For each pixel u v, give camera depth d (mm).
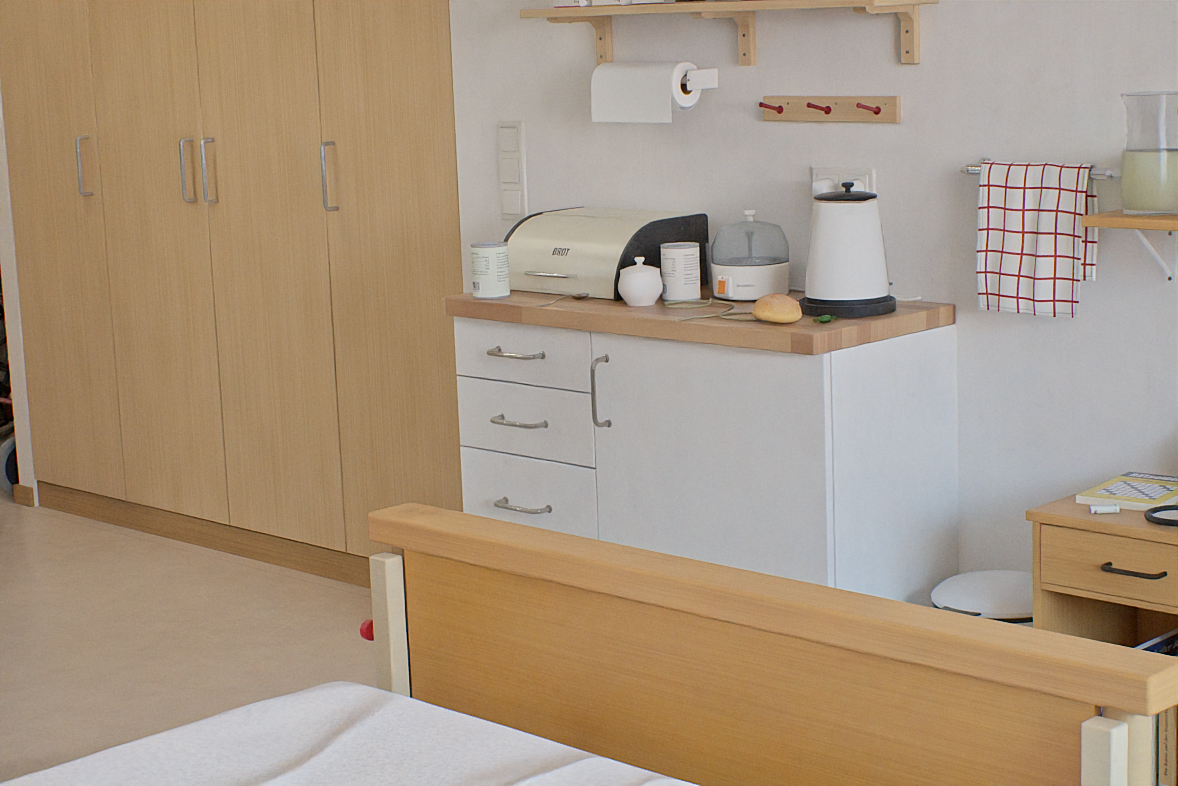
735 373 3966
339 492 5516
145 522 6192
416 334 5209
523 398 4380
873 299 3971
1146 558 3488
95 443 6299
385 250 5242
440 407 5187
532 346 4338
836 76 4202
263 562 5811
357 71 5215
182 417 5963
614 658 2284
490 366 4436
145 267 5979
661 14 4496
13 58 6295
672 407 4091
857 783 2073
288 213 5490
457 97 4975
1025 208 3858
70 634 5200
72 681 4829
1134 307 3817
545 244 4471
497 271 4395
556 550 2322
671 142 4531
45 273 6350
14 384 6567
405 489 5327
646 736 2268
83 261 6196
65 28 6079
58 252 6283
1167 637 3681
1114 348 3858
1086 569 3572
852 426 3891
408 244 5179
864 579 3960
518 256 4508
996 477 4080
